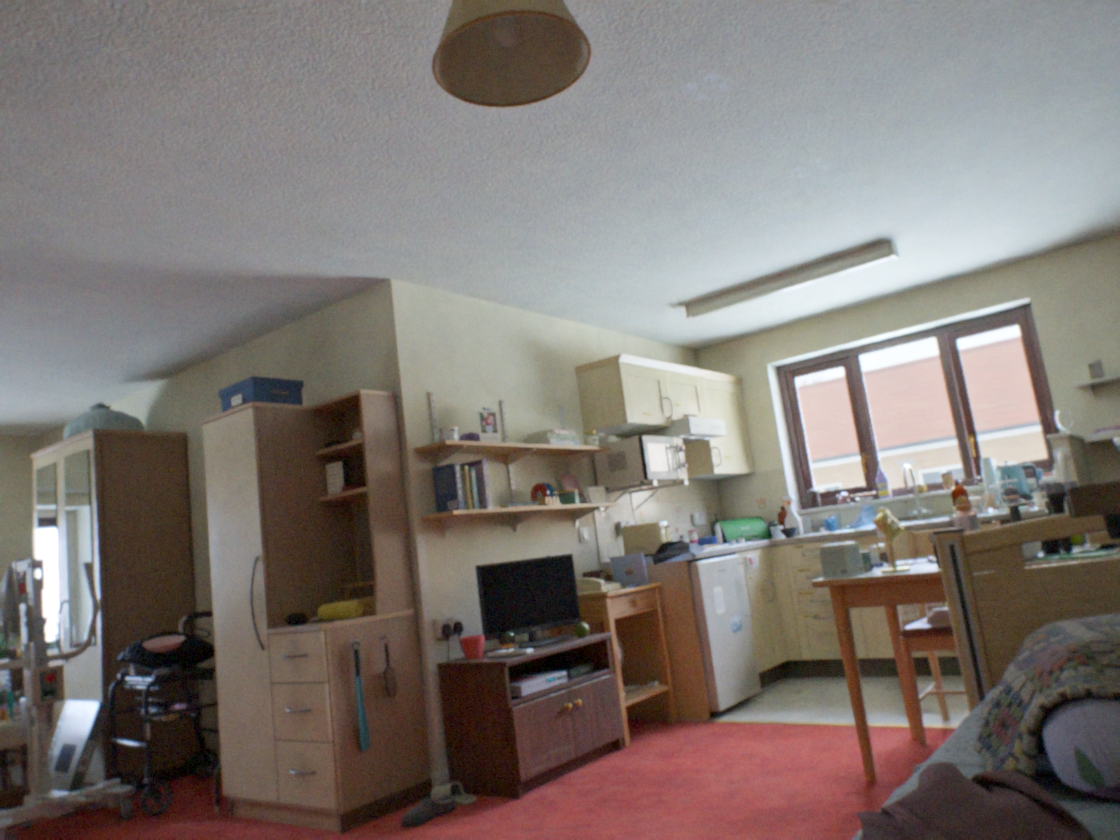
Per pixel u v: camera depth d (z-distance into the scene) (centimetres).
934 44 257.9
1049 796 83.5
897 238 436.9
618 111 273.9
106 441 470.4
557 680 374.5
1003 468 480.4
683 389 545.7
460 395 423.0
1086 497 89.0
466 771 358.9
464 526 406.5
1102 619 128.0
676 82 260.9
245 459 375.0
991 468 502.6
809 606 515.4
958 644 176.4
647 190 338.1
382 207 322.9
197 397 504.7
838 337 573.3
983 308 518.4
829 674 511.9
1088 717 92.4
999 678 172.1
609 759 385.9
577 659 418.4
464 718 361.3
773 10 230.7
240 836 337.8
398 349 395.5
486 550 415.2
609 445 491.9
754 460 606.3
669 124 286.7
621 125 283.2
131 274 356.9
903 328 547.2
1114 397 474.1
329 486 394.9
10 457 630.4
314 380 433.9
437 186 311.1
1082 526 163.9
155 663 410.0
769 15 232.8
